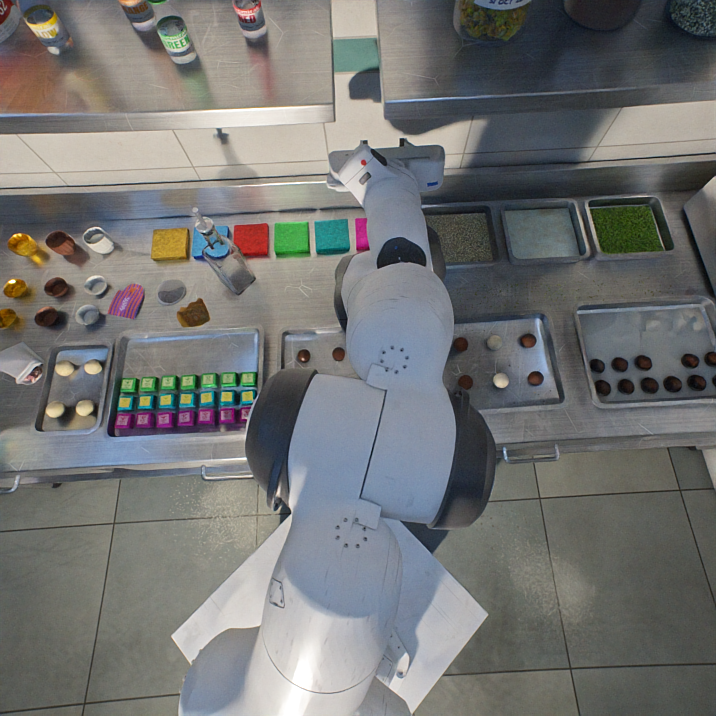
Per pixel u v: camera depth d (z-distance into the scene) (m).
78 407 0.859
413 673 0.740
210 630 0.765
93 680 1.450
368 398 0.342
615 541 1.577
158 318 0.960
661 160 0.973
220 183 0.962
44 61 0.530
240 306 0.968
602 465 1.670
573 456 1.682
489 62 0.526
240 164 0.929
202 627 0.767
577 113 0.851
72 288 0.987
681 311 0.949
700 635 1.478
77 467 0.852
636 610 1.503
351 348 0.371
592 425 0.870
